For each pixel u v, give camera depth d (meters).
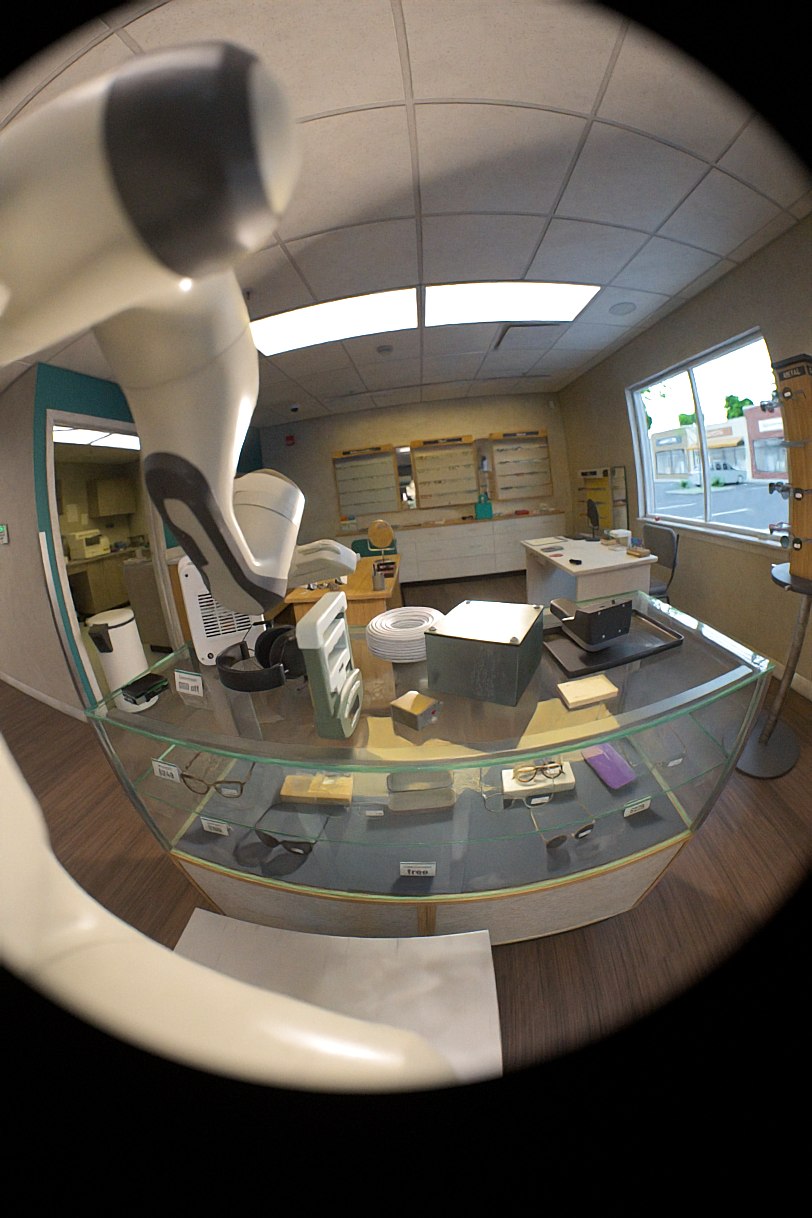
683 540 2.011
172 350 0.172
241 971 0.139
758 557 1.171
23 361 1.343
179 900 0.583
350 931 0.433
